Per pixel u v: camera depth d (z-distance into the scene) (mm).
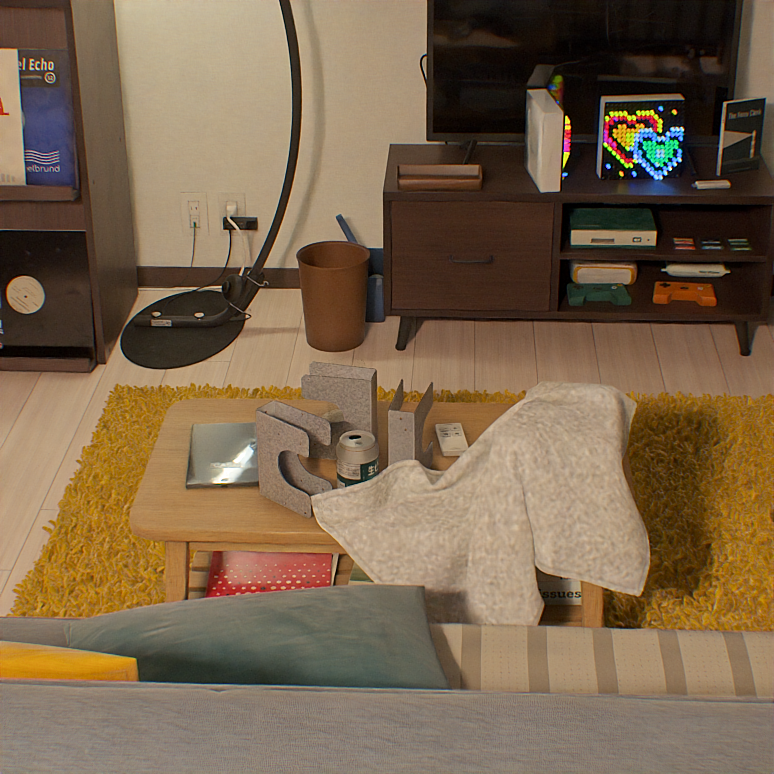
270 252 4200
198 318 3996
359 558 2443
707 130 3798
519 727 1371
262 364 3833
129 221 4075
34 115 3566
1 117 3562
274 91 3999
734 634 2178
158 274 4234
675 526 3130
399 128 4027
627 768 1341
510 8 3688
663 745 1356
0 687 1415
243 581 2713
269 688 1413
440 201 3698
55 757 1359
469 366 3817
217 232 4181
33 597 2932
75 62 3497
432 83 3778
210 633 2010
